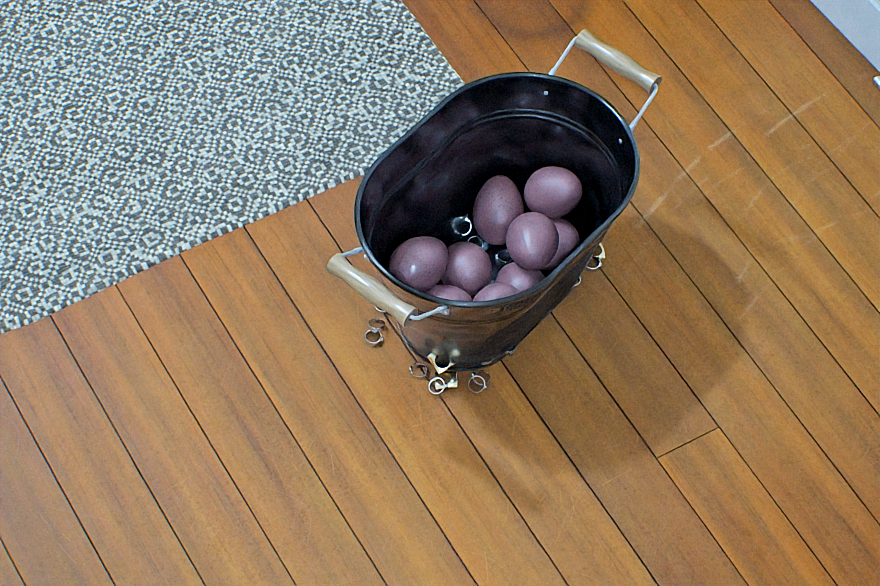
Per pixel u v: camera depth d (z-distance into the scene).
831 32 2.852
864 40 2.808
